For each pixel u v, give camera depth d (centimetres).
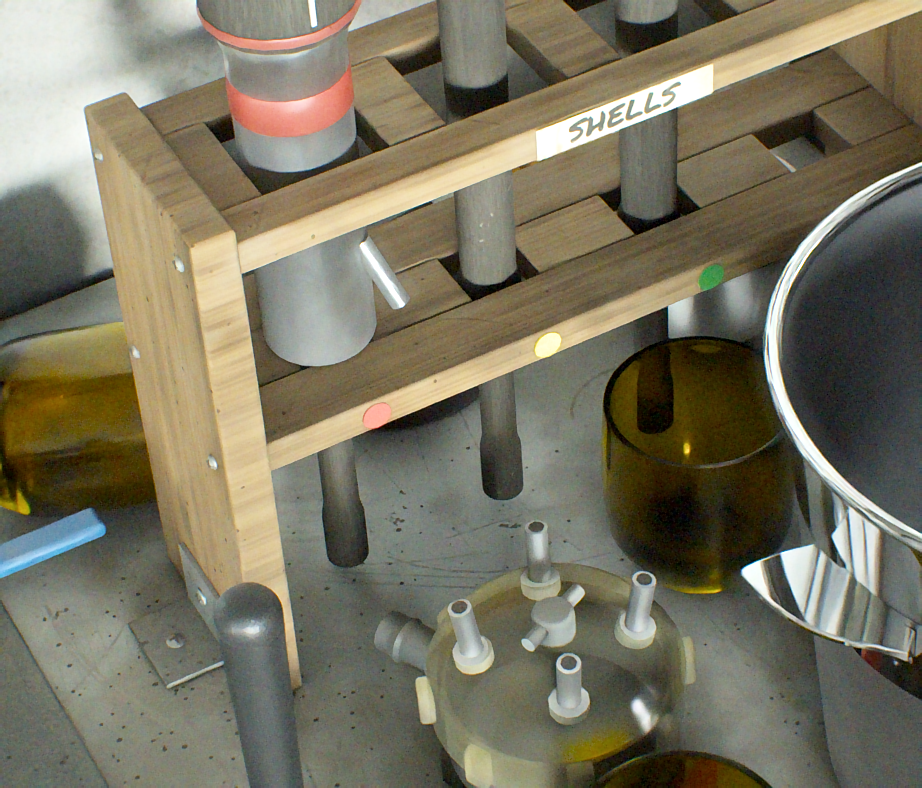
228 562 105.4
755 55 101.2
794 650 109.8
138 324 104.1
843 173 110.4
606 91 99.3
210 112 99.8
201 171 97.3
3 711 109.1
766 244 107.8
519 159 98.4
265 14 91.7
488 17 98.2
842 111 113.5
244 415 99.0
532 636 98.6
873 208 98.2
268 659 84.5
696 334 120.6
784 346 94.1
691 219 108.9
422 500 117.2
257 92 94.9
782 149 133.3
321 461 109.3
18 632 112.2
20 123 122.3
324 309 101.6
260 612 83.5
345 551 112.3
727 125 113.2
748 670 109.2
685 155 111.9
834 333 99.3
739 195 109.8
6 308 128.3
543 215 109.7
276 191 96.2
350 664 110.6
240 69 94.7
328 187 96.2
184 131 99.1
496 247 105.6
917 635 89.2
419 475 118.3
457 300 106.1
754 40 101.1
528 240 108.5
